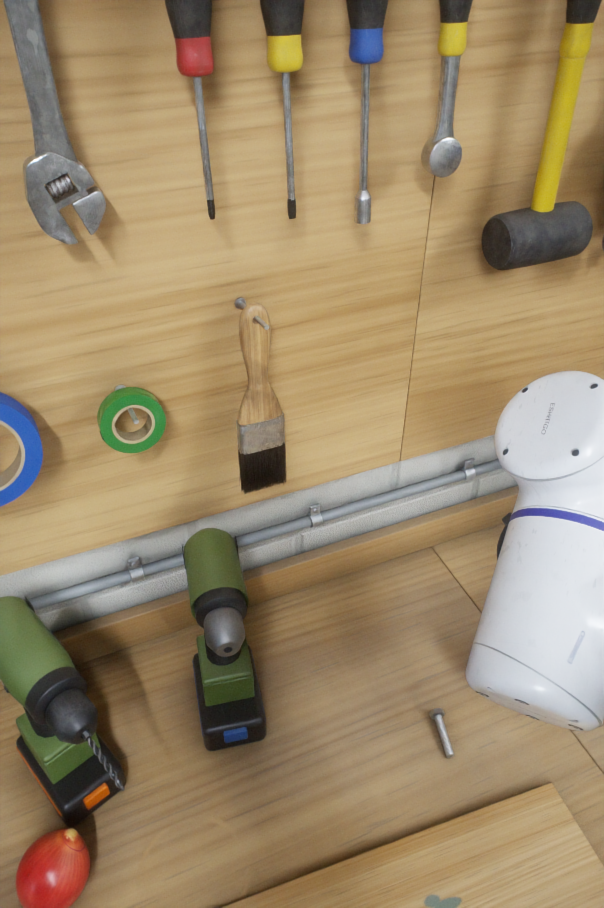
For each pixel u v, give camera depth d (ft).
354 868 2.514
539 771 2.843
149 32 1.804
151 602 3.214
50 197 1.771
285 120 1.876
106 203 2.005
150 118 1.921
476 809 2.729
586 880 2.495
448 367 2.925
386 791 2.776
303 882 2.480
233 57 1.914
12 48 1.713
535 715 1.791
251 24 1.885
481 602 3.474
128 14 1.765
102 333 2.232
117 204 2.019
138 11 1.769
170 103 1.919
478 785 2.798
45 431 2.358
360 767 2.847
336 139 2.161
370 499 3.365
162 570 3.062
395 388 2.876
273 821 2.689
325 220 2.306
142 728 2.967
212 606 2.464
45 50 1.609
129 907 2.474
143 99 1.888
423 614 3.416
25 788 2.779
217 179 2.089
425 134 2.268
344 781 2.804
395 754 2.889
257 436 2.492
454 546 3.752
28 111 1.801
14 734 2.946
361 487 3.357
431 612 3.426
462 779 2.815
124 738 2.933
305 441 2.852
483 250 2.496
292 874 2.553
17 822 2.684
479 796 2.766
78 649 3.135
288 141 1.902
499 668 1.676
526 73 2.284
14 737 2.936
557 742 2.935
